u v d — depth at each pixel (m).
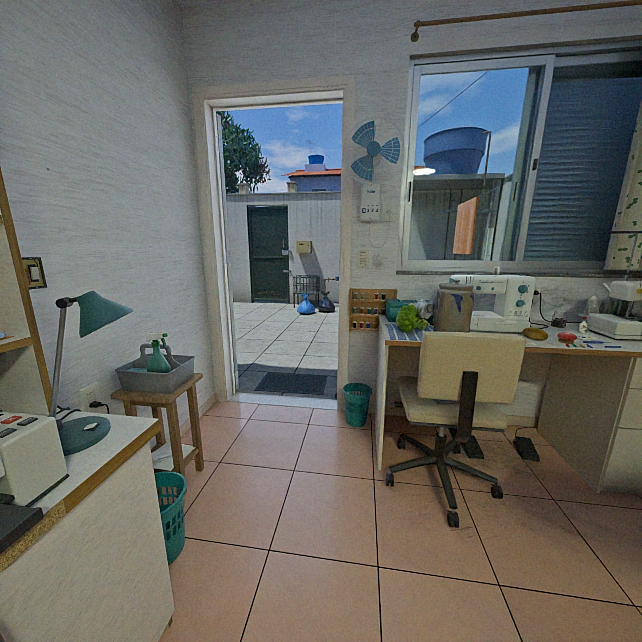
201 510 1.332
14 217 0.933
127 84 1.351
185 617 0.944
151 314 1.560
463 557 1.132
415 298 1.901
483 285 1.491
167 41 1.607
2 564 0.443
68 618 0.570
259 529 1.242
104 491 0.641
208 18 1.704
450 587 1.031
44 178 1.016
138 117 1.423
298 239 6.065
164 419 1.697
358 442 1.806
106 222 1.267
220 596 1.002
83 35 1.136
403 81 1.638
